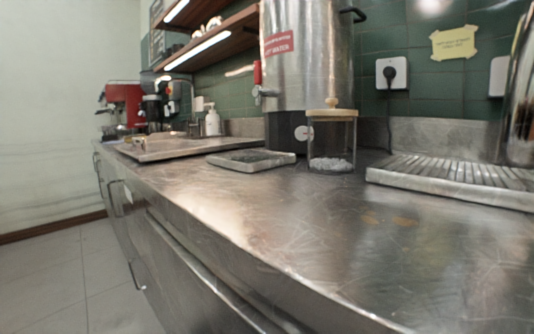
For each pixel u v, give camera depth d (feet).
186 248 1.081
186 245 1.068
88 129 6.570
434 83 1.744
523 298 0.308
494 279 0.350
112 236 6.042
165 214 0.959
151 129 5.023
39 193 5.741
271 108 1.732
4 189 5.236
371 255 0.481
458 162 1.106
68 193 6.327
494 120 1.467
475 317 0.281
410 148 1.969
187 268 0.999
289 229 0.622
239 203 0.825
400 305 0.328
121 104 6.013
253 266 0.520
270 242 0.557
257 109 3.407
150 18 6.265
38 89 5.425
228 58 3.696
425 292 0.348
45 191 5.844
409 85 1.904
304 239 0.567
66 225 6.317
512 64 0.980
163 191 0.972
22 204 5.500
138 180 1.268
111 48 6.627
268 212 0.741
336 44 1.517
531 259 0.397
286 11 1.468
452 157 1.682
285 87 1.606
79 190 6.578
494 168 0.951
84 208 6.747
